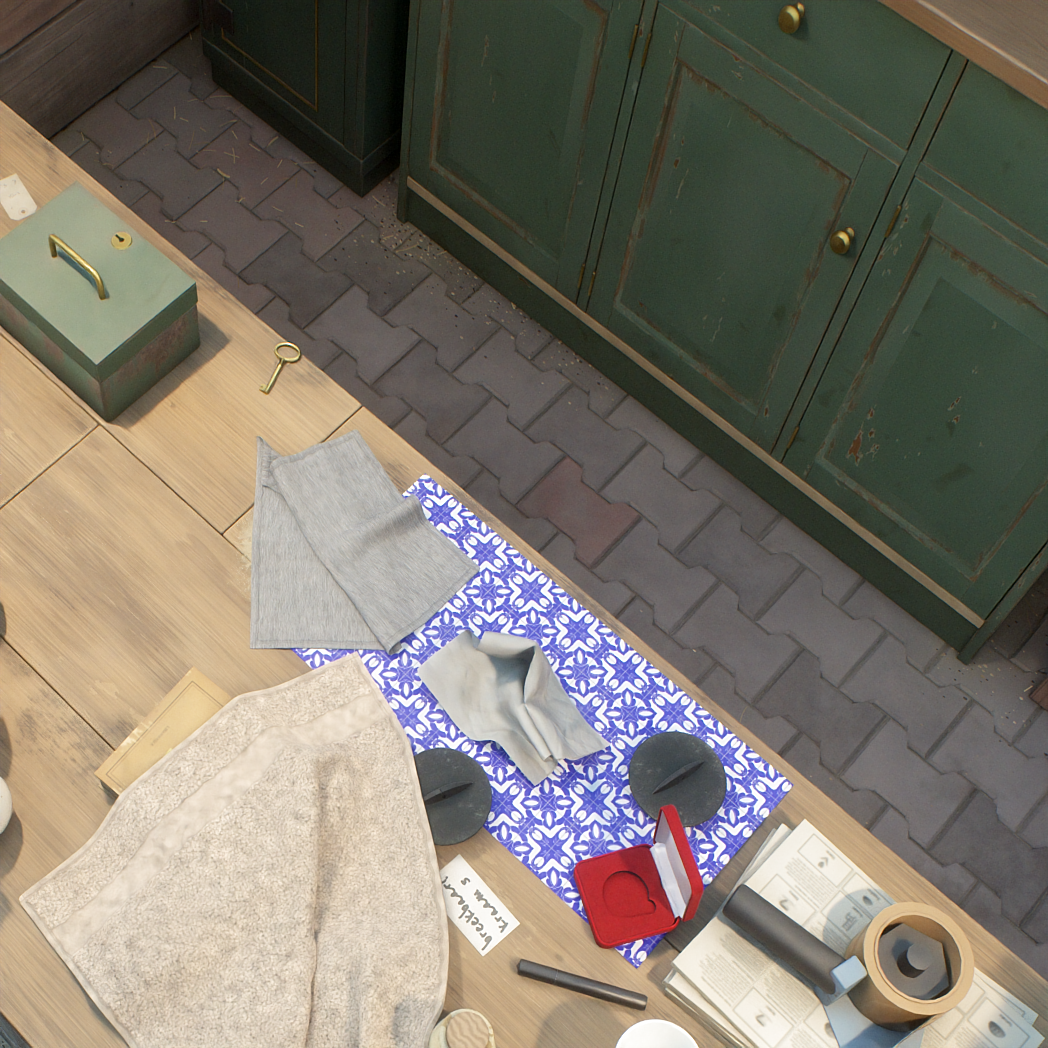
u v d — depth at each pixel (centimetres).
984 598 226.9
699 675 239.4
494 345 265.0
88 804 127.8
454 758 127.4
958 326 197.5
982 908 224.1
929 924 115.5
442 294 269.4
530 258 254.6
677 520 250.7
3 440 142.5
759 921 115.3
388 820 125.9
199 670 132.9
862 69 182.8
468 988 121.6
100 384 138.1
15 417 143.6
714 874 125.4
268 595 135.7
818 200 201.1
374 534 136.5
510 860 126.0
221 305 149.0
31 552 137.7
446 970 119.7
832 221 202.4
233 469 141.3
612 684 132.4
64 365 141.5
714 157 209.7
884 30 177.2
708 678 239.2
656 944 123.0
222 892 121.4
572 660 133.3
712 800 126.1
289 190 278.9
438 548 137.7
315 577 136.4
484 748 129.9
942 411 209.0
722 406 242.7
